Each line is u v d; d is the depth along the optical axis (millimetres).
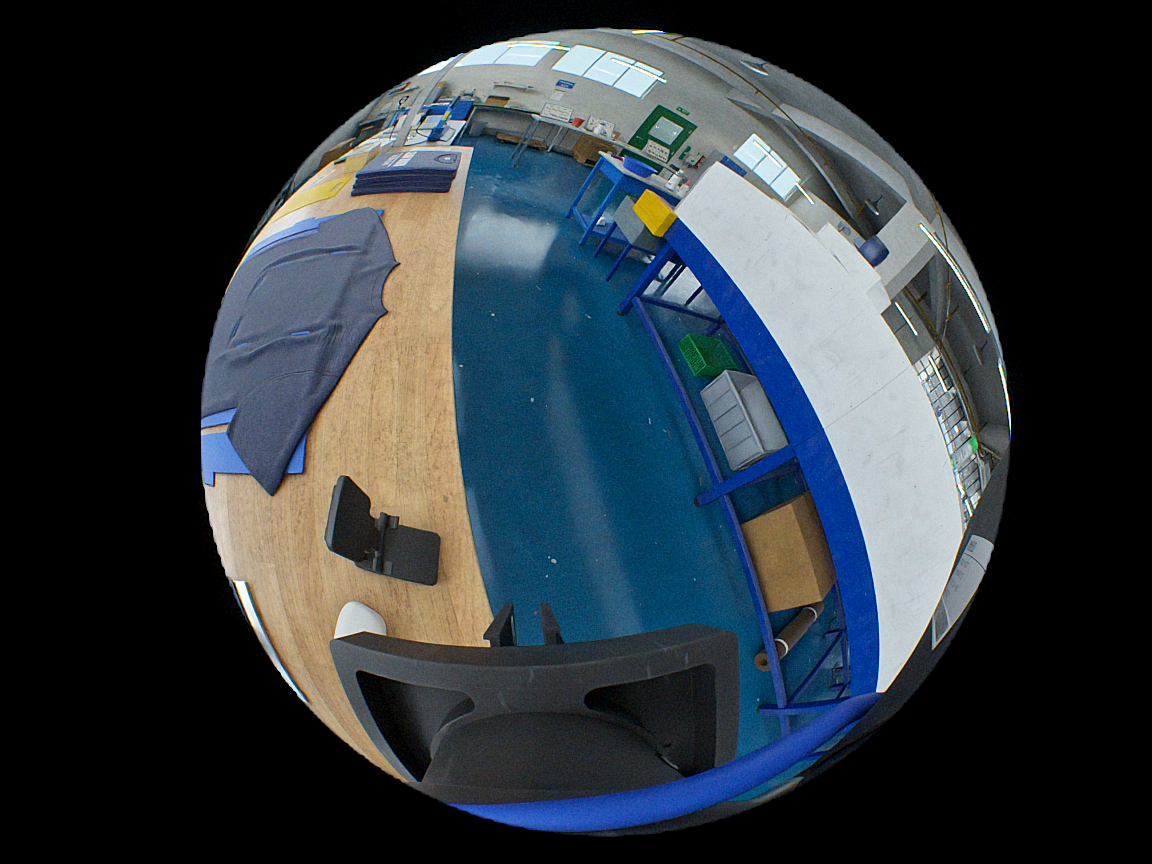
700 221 1455
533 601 1075
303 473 266
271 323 276
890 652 598
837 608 1645
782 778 752
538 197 2769
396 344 419
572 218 2791
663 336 2353
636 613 1233
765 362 1260
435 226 592
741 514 1837
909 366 709
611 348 1981
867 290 1188
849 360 930
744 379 2176
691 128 4643
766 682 1296
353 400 347
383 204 549
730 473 1964
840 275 894
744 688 1225
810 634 1641
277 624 137
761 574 1605
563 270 2189
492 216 2185
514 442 1365
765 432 2140
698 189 1418
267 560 178
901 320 6790
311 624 184
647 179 2068
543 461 1390
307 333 323
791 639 1375
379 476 328
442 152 675
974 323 1998
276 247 296
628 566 1332
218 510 114
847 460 960
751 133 4632
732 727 51
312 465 278
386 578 277
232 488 164
